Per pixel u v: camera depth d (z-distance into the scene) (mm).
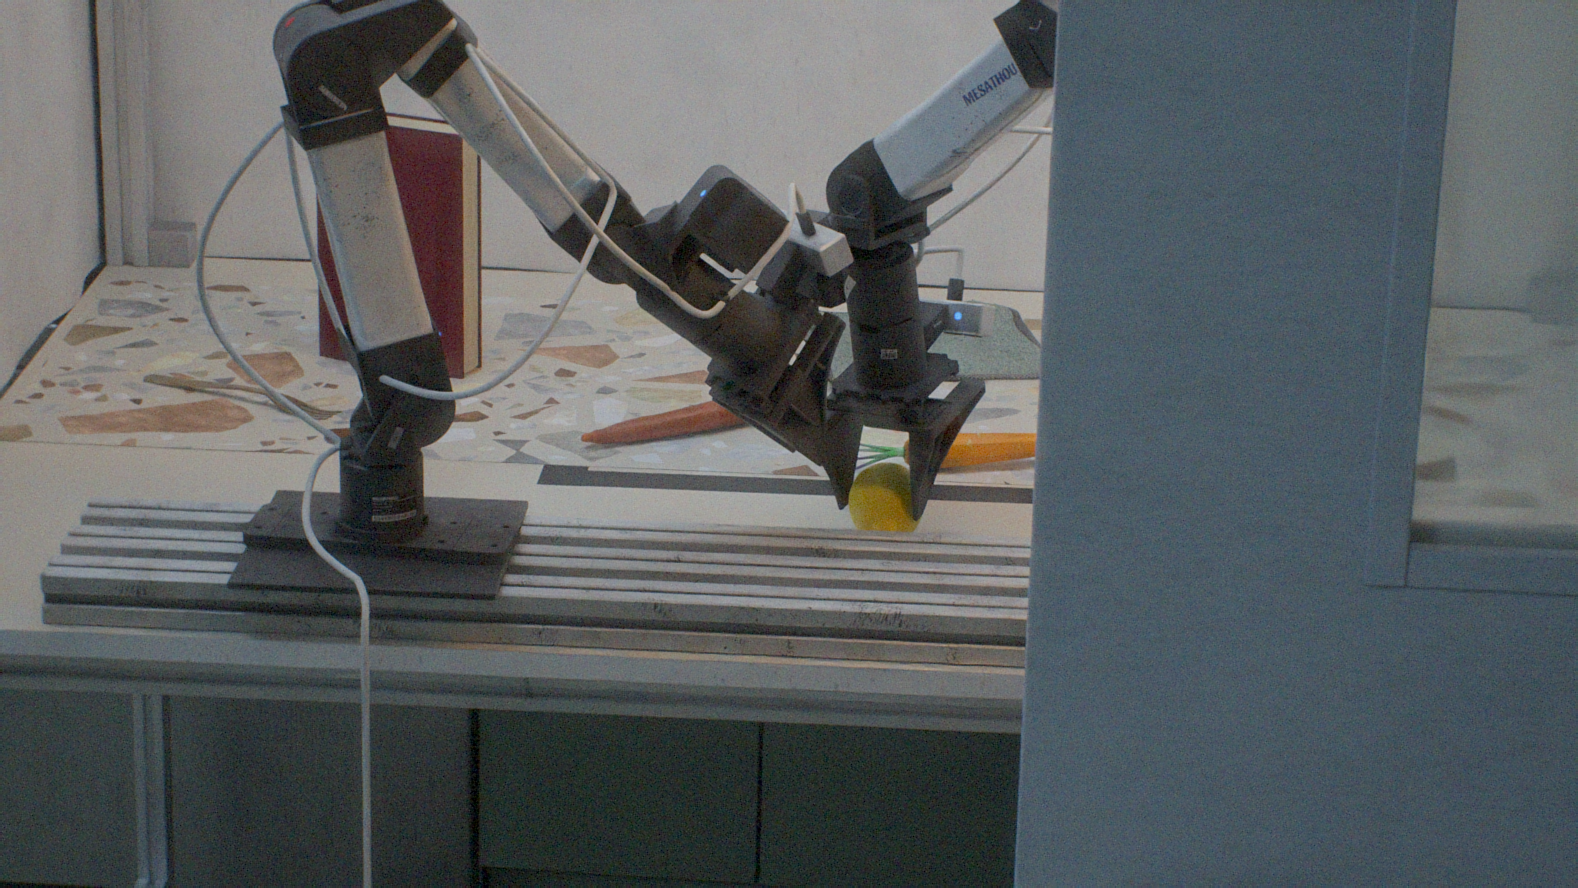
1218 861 1920
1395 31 1774
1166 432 1846
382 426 2818
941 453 3024
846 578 2860
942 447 3025
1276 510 1856
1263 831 1913
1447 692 1882
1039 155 3646
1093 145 1800
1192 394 1838
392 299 2804
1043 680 1893
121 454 3190
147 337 3480
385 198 2779
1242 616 1875
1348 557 1862
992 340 3517
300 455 3199
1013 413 3344
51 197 3492
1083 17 1780
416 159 3339
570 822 4062
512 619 2825
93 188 3660
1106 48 1784
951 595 2831
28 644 2833
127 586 2826
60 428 3243
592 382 3394
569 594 2813
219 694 2849
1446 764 1895
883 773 4009
